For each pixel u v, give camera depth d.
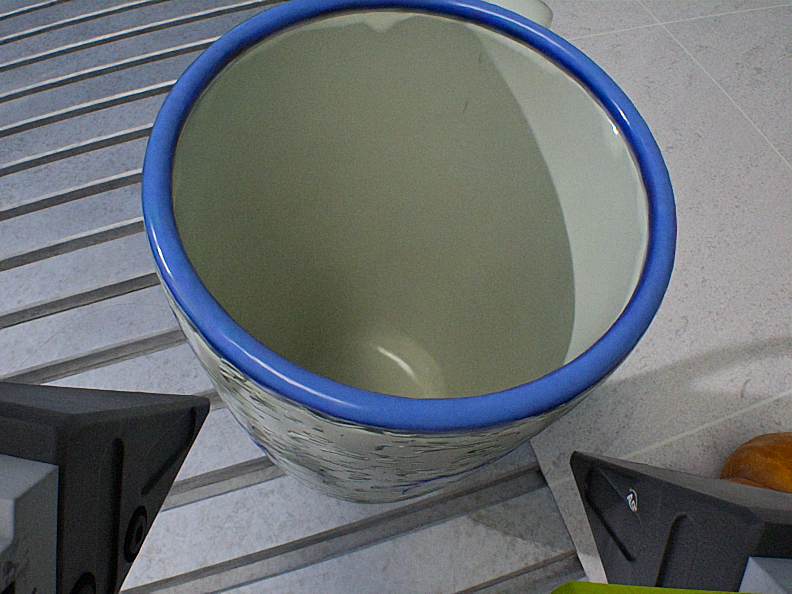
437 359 0.217
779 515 0.063
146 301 0.289
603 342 0.083
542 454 0.245
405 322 0.217
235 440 0.252
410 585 0.221
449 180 0.154
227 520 0.234
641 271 0.092
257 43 0.103
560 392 0.078
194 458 0.248
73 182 0.333
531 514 0.234
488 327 0.180
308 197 0.155
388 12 0.112
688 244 0.300
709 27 0.402
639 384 0.260
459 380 0.204
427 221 0.171
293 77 0.118
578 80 0.109
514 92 0.123
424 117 0.139
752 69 0.377
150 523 0.089
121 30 0.413
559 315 0.135
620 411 0.254
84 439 0.062
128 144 0.348
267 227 0.151
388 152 0.150
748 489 0.084
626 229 0.106
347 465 0.096
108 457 0.072
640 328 0.084
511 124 0.130
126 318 0.284
